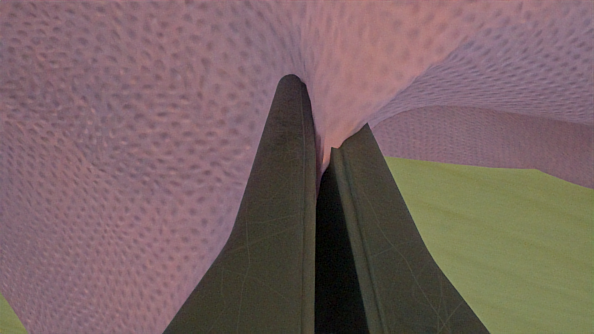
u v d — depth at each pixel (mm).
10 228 144
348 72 87
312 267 72
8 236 146
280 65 97
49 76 116
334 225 82
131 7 105
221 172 111
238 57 102
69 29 110
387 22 89
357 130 89
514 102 117
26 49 114
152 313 121
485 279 321
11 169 132
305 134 88
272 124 87
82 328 138
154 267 120
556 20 98
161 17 104
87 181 124
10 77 118
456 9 92
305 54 91
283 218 76
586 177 235
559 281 312
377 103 88
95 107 116
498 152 268
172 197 117
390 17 89
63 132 121
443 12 91
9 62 117
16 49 115
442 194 298
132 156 118
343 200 80
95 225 127
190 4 101
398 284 72
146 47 107
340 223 80
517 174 283
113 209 124
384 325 68
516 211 294
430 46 90
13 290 155
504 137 255
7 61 117
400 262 74
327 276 84
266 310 67
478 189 292
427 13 91
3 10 111
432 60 91
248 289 68
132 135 116
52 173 128
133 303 124
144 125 114
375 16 89
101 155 120
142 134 115
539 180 283
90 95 115
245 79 103
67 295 139
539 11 96
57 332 146
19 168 131
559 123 212
